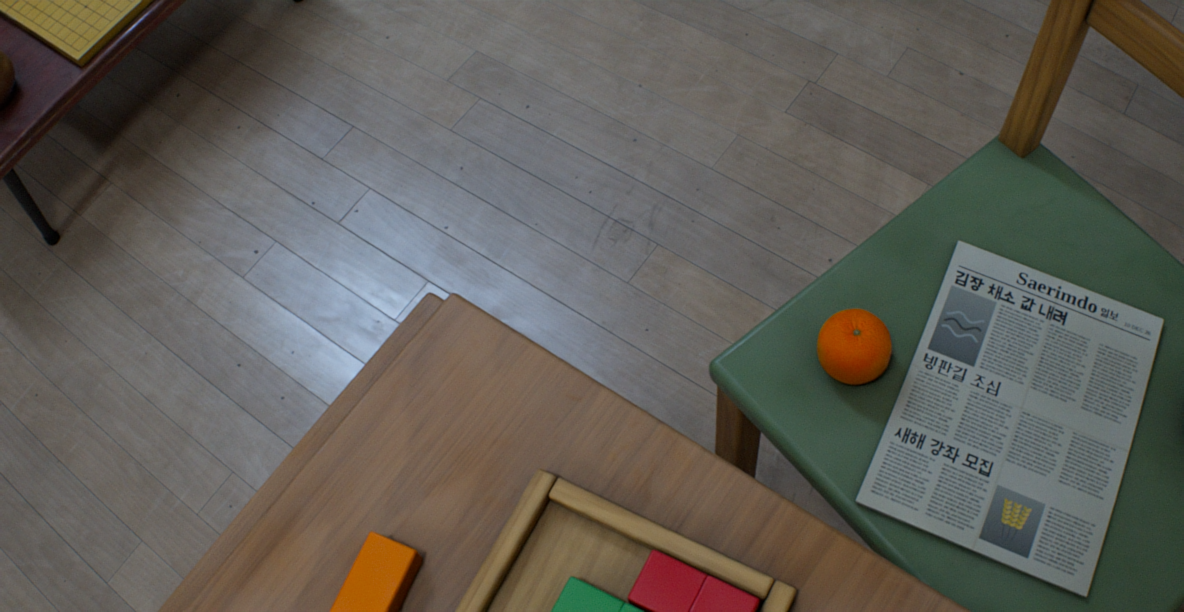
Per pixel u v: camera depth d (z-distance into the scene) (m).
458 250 1.516
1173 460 0.819
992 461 0.834
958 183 0.970
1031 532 0.801
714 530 0.540
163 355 1.481
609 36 1.687
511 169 1.576
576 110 1.618
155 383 1.460
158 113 1.712
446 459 0.573
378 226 1.550
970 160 0.982
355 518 0.562
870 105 1.572
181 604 0.571
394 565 0.531
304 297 1.504
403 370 0.602
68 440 1.429
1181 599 0.765
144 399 1.449
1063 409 0.848
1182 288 0.894
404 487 0.568
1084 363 0.866
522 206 1.542
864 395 0.878
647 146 1.572
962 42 1.617
